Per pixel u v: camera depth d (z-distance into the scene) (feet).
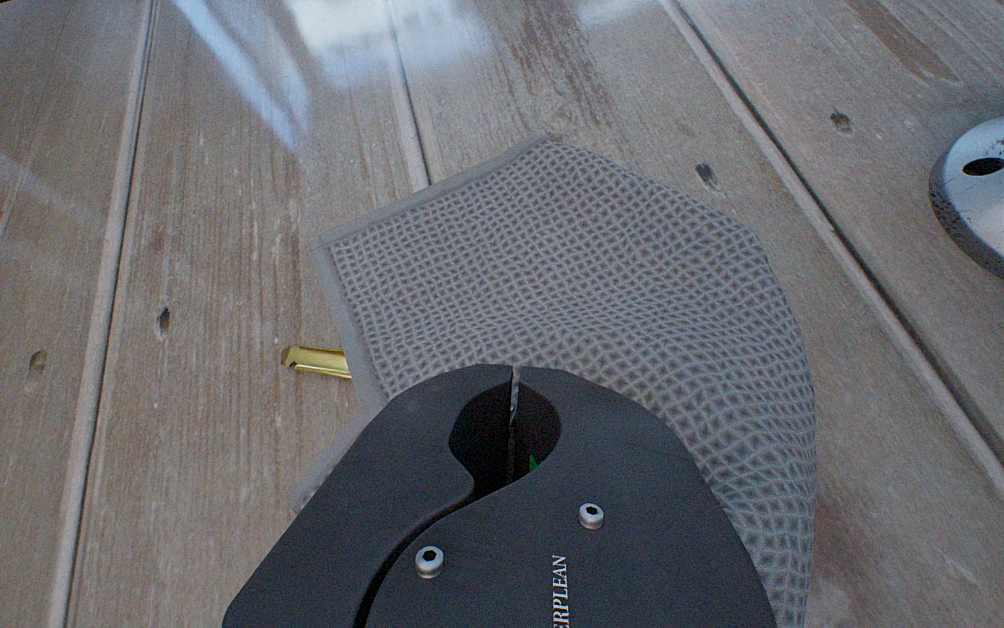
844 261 0.686
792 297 0.672
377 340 0.693
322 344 0.735
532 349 0.602
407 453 0.245
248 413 0.701
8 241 0.920
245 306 0.784
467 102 0.925
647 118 0.849
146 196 0.925
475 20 1.031
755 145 0.794
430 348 0.654
